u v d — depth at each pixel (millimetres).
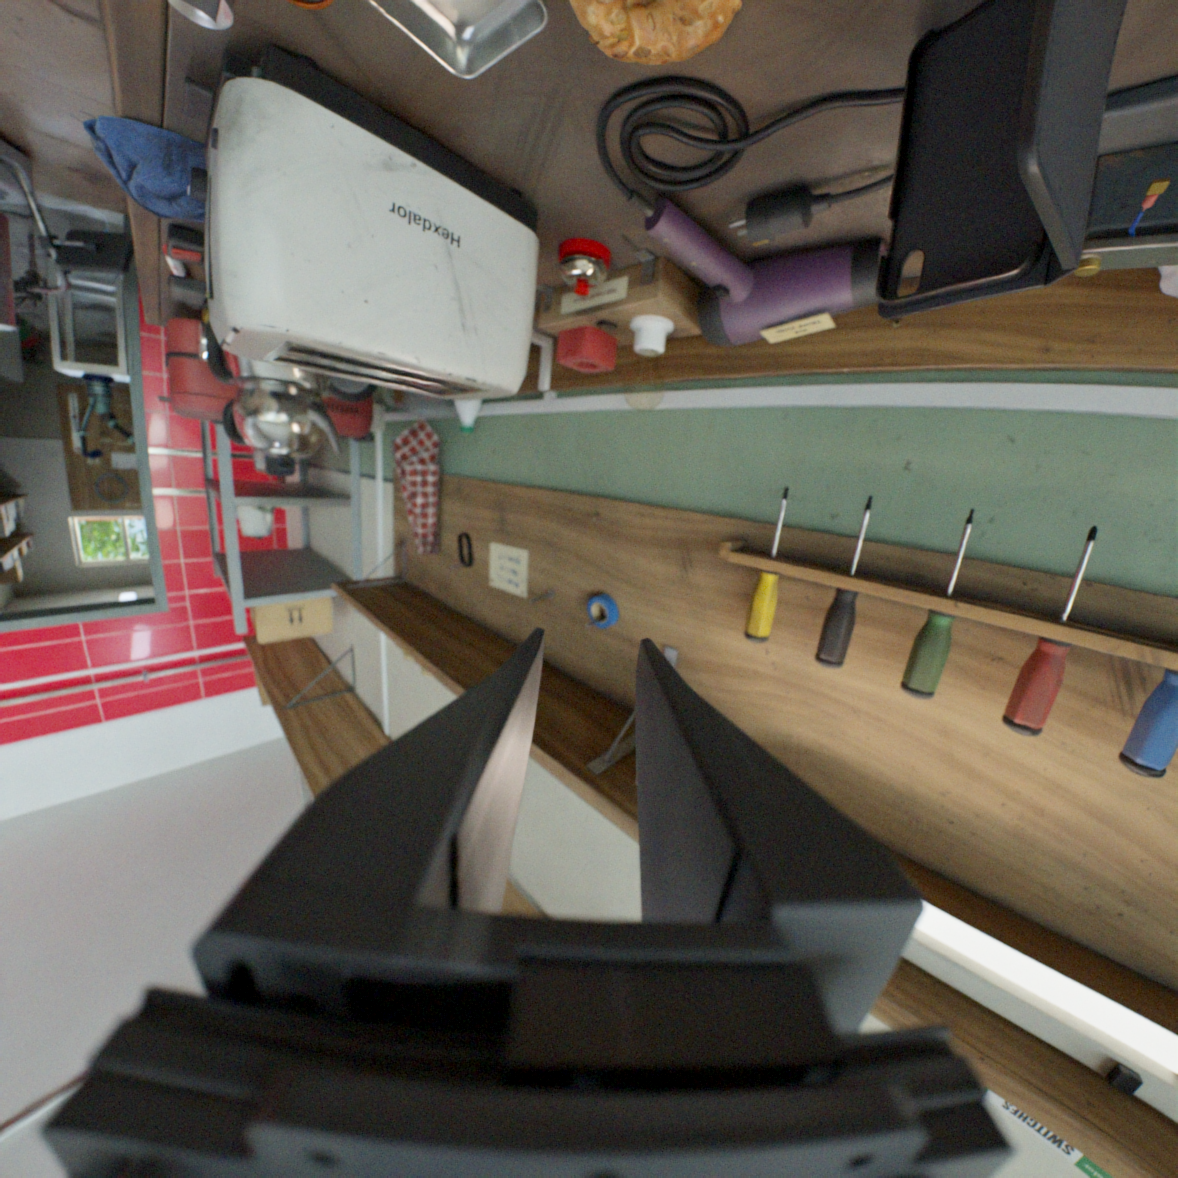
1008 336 364
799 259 390
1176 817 309
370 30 209
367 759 56
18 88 999
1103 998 266
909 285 412
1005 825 403
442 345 346
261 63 220
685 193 340
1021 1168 406
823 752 531
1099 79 115
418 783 53
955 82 171
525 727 92
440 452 1168
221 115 221
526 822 1081
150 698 2300
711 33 178
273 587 1585
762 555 534
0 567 3562
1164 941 314
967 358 388
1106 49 113
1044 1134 267
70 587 4863
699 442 629
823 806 57
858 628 489
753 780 61
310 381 562
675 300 481
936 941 340
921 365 416
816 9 176
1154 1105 230
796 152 276
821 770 534
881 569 466
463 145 306
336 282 276
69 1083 1054
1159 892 317
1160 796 317
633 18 181
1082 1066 259
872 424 474
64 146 1246
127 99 248
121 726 2213
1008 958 304
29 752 1908
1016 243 160
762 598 520
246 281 245
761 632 527
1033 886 387
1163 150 185
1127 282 299
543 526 861
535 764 1020
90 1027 1197
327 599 1719
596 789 542
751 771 63
